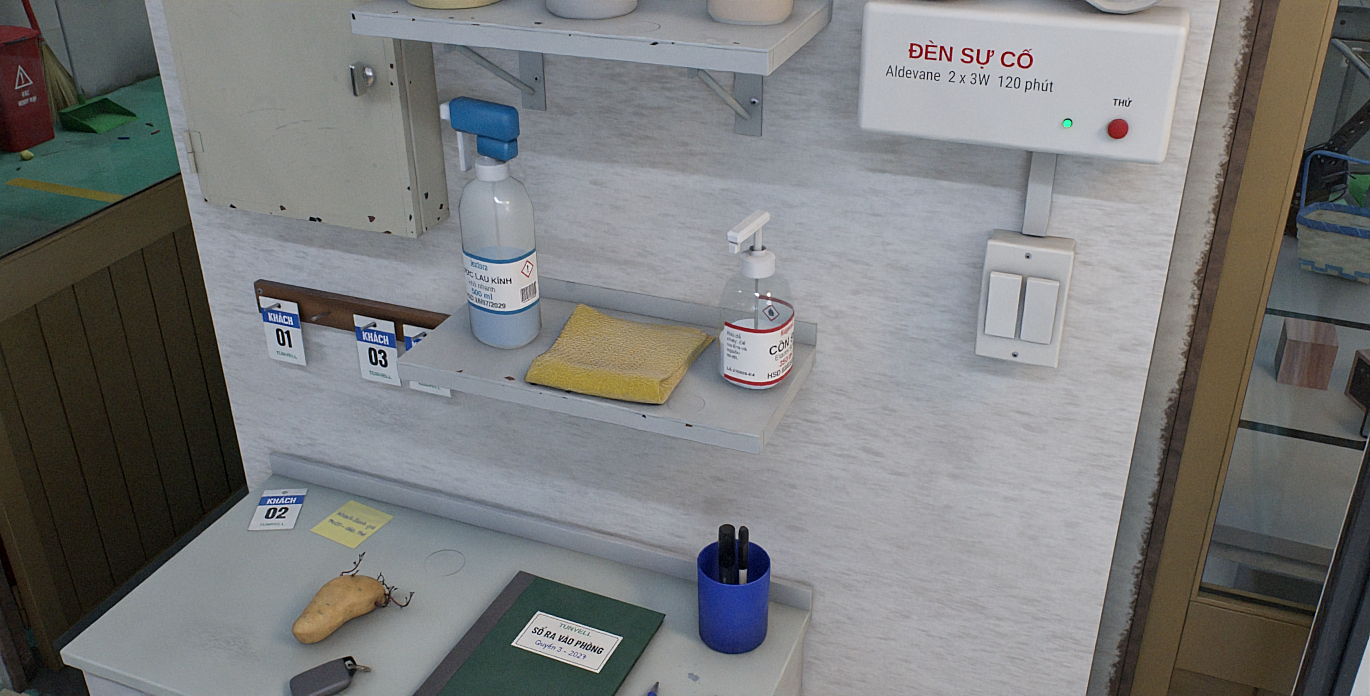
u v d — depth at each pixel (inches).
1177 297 49.02
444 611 55.98
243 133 53.72
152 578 58.37
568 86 49.52
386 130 50.61
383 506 63.25
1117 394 46.17
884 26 40.42
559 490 59.56
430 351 50.18
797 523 54.77
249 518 62.50
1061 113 39.44
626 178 50.36
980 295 44.87
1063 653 52.28
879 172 45.97
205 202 56.45
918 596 53.94
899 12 40.05
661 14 41.77
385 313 58.14
